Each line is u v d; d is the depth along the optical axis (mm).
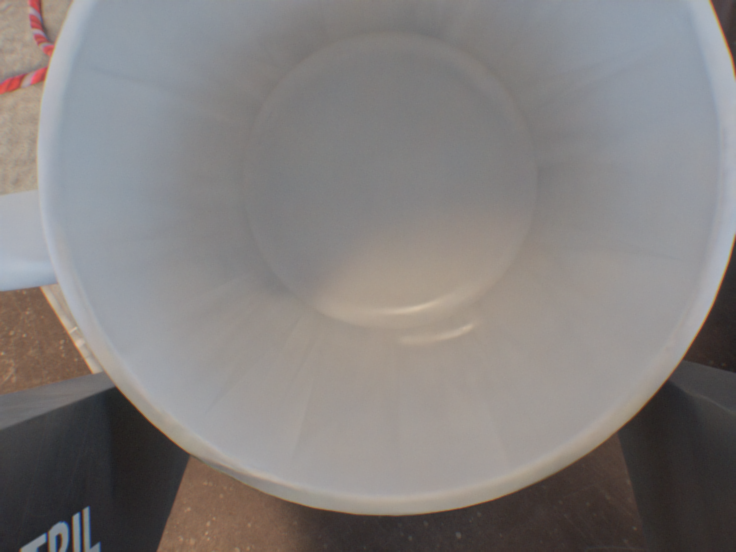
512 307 132
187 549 298
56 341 360
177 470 98
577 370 87
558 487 279
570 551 267
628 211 95
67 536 69
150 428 89
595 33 90
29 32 475
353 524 289
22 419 63
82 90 75
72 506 70
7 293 381
